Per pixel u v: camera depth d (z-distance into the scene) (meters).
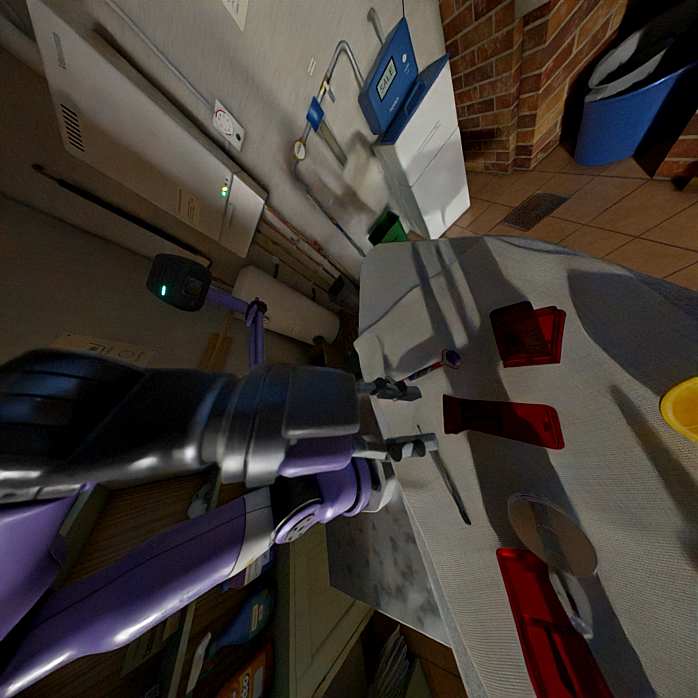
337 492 0.246
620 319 0.147
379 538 0.317
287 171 1.088
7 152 0.808
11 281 0.751
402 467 0.254
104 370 0.064
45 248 0.892
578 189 0.782
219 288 1.587
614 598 0.118
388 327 0.355
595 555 0.117
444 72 0.708
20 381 0.051
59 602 0.117
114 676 0.475
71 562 0.495
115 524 0.599
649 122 0.603
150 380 0.073
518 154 0.950
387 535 0.307
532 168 0.950
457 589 0.176
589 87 0.643
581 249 0.723
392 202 1.374
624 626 0.114
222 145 0.945
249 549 0.171
